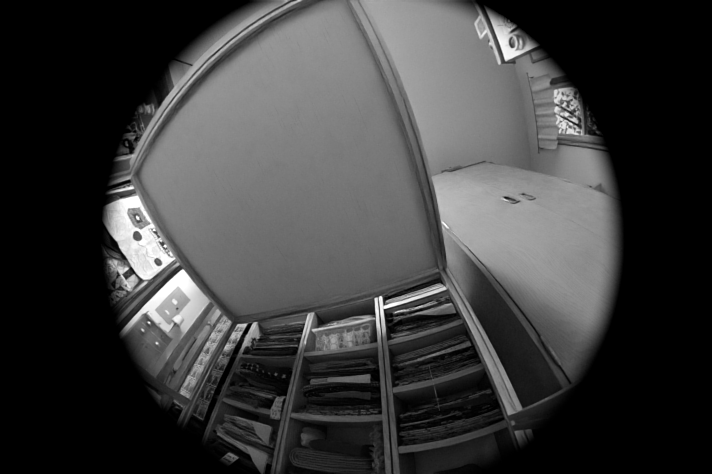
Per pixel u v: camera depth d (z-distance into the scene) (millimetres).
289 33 300
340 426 557
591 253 269
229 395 575
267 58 337
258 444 375
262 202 574
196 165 485
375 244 659
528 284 349
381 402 484
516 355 311
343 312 1002
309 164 517
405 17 1075
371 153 504
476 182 1013
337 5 258
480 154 1877
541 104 1156
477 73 1360
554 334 220
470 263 551
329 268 714
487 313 481
